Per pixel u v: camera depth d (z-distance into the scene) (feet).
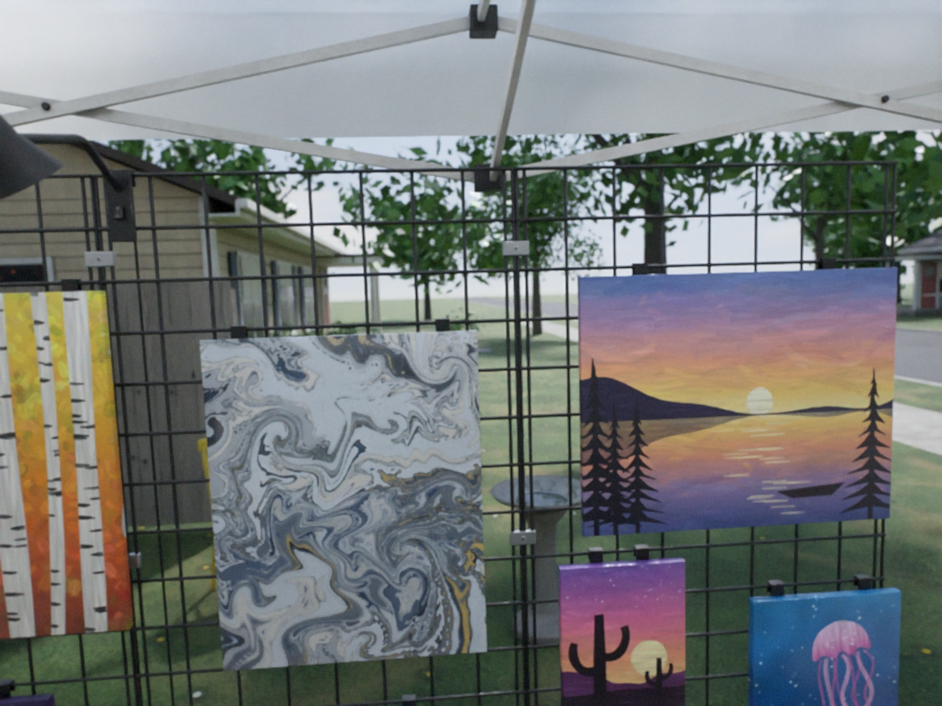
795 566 3.573
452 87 3.593
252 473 3.189
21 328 3.040
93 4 3.357
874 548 3.603
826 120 3.786
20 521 3.120
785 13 3.699
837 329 3.358
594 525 3.352
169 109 3.482
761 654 3.501
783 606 3.486
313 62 3.349
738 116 3.739
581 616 3.398
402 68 3.563
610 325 3.261
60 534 3.141
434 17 3.549
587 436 3.305
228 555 3.217
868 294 3.354
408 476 3.252
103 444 3.118
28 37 3.396
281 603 3.261
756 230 3.372
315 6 3.449
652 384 3.307
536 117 3.641
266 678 9.455
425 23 3.549
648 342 3.285
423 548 3.293
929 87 3.643
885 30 3.753
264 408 3.164
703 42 3.680
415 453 3.244
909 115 3.623
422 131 3.605
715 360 3.322
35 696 3.249
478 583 3.333
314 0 3.397
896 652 3.564
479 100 3.610
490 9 3.348
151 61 3.453
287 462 3.198
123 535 3.191
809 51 3.735
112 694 9.189
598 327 3.258
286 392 3.165
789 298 3.323
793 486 3.420
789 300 3.324
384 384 3.200
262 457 3.186
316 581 3.265
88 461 3.120
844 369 3.382
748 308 3.310
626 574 3.397
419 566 3.300
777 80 3.531
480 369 3.308
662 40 3.658
